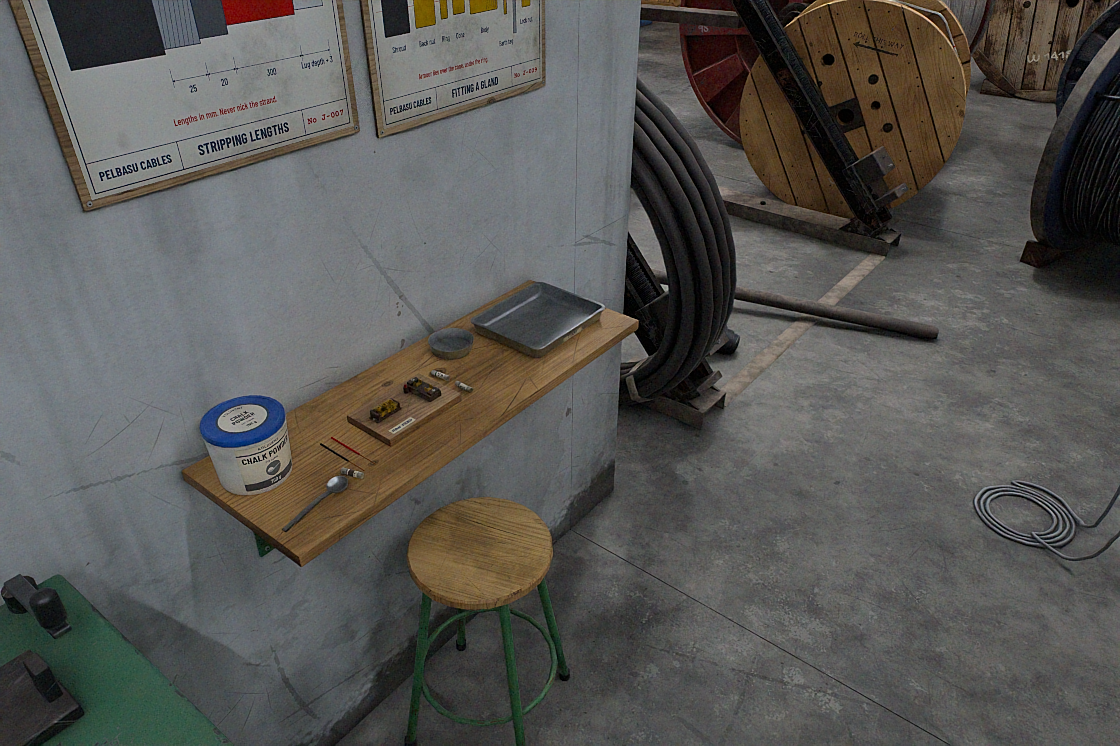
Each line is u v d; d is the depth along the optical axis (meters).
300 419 1.411
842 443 2.842
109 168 1.047
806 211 4.395
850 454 2.791
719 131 5.818
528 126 1.671
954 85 3.942
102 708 0.916
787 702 1.996
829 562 2.377
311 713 1.785
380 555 1.780
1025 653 2.125
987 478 2.693
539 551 1.657
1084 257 4.092
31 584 1.026
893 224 4.076
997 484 2.669
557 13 1.622
